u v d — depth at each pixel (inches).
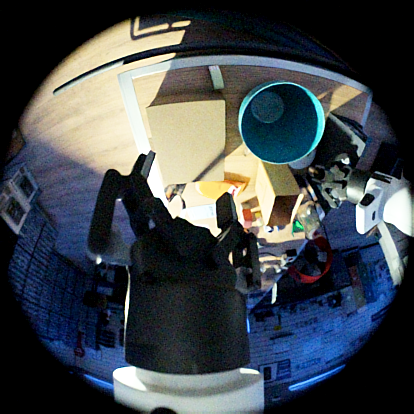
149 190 4.94
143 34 25.74
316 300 105.70
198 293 3.15
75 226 84.27
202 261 4.85
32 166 50.50
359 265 108.90
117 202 71.44
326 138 16.00
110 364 93.73
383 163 47.42
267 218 19.06
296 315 111.81
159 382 2.20
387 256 40.42
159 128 13.57
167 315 2.85
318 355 86.50
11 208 40.88
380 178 8.45
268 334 106.50
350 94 11.93
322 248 85.66
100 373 86.66
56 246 104.06
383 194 8.05
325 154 16.78
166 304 2.98
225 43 10.79
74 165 54.53
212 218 28.20
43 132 40.97
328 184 14.18
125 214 77.70
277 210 21.16
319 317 106.46
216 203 8.10
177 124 13.41
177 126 13.55
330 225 91.41
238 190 23.28
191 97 12.67
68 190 63.72
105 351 100.82
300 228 31.60
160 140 14.46
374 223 9.35
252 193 24.23
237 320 3.17
